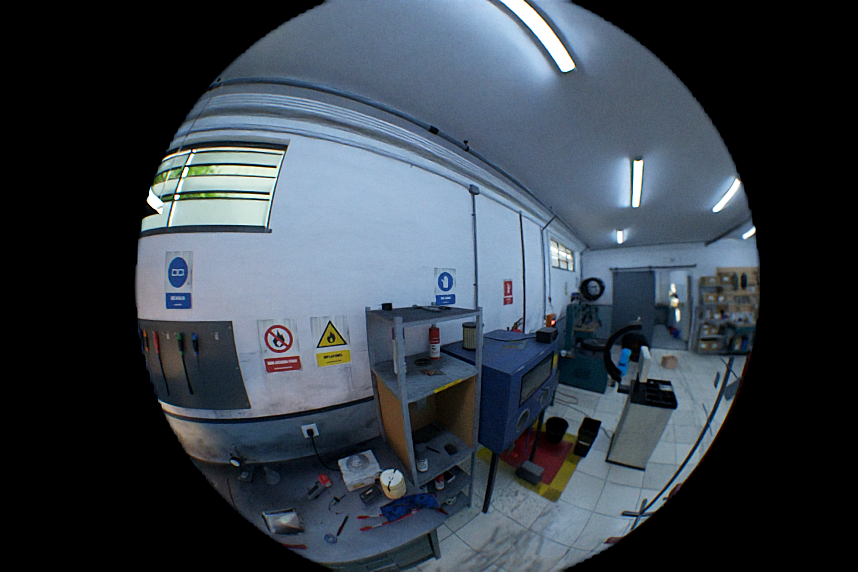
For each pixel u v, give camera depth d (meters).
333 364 0.836
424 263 1.227
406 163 1.129
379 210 1.021
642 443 0.809
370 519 0.374
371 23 0.258
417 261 1.192
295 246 0.735
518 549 0.424
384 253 1.047
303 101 0.576
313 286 0.796
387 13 0.222
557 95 0.633
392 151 1.048
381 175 1.018
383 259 1.043
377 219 1.015
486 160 1.270
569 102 0.657
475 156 1.217
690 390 1.265
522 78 0.575
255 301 0.608
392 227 1.078
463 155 1.315
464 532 0.653
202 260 0.424
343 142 0.828
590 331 3.204
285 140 0.638
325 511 0.348
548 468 1.190
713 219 1.133
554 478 1.048
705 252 2.071
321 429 0.740
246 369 0.545
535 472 1.087
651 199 1.439
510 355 1.041
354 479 0.539
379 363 0.970
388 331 1.054
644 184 1.215
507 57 0.465
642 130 0.624
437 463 0.788
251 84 0.294
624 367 2.528
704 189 0.754
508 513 0.789
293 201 0.711
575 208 2.173
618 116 0.616
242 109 0.383
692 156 0.526
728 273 1.384
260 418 0.539
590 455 1.179
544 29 0.253
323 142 0.769
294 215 0.722
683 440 0.626
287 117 0.588
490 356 1.048
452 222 1.393
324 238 0.828
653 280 3.332
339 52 0.367
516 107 0.787
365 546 0.229
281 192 0.666
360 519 0.362
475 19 0.278
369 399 0.947
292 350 0.708
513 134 1.030
